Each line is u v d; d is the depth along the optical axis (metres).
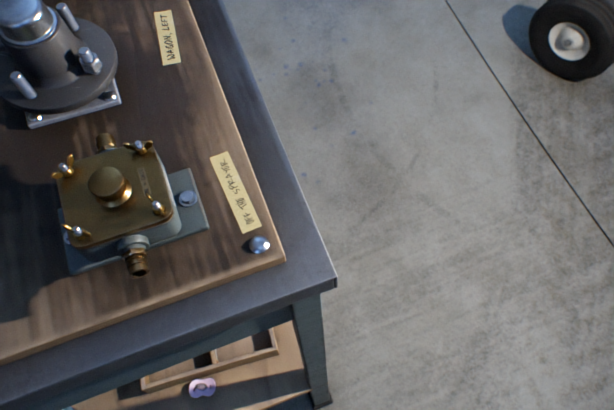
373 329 1.437
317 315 0.729
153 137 0.660
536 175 1.617
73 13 0.751
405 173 1.638
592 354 1.393
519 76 1.775
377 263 1.516
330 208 1.597
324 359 0.961
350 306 1.466
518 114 1.712
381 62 1.827
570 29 1.644
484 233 1.543
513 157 1.646
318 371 1.026
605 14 1.543
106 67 0.658
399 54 1.838
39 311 0.571
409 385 1.373
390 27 1.890
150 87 0.693
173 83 0.695
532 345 1.406
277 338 1.194
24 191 0.634
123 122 0.671
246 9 1.954
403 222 1.568
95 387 0.670
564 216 1.556
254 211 0.611
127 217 0.540
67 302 0.574
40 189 0.634
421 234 1.549
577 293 1.460
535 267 1.494
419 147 1.676
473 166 1.639
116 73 0.705
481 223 1.557
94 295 0.576
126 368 0.654
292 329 1.201
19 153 0.656
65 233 0.593
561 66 1.724
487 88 1.761
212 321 0.578
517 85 1.760
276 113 1.755
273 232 0.599
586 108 1.710
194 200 0.609
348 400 1.363
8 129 0.672
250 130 0.682
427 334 1.426
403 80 1.790
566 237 1.529
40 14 0.597
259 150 0.669
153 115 0.674
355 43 1.867
